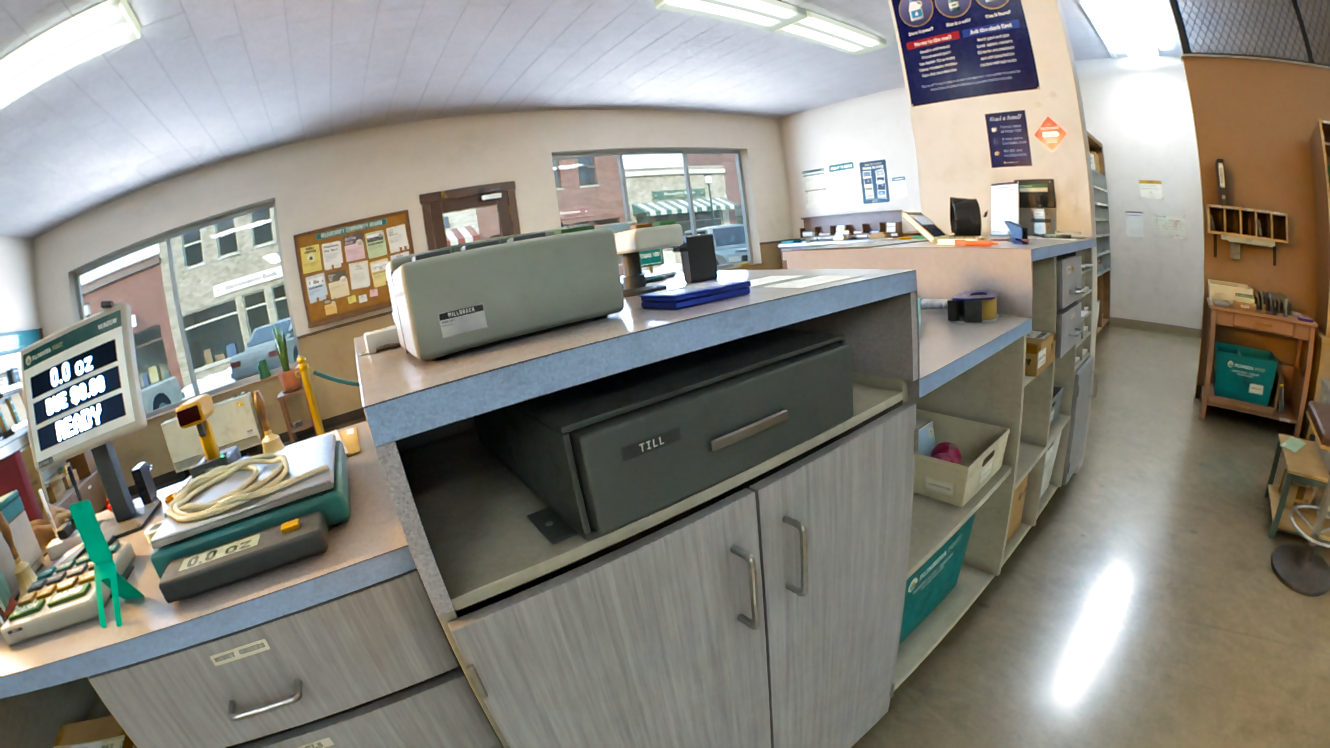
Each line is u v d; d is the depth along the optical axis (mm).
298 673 468
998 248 1195
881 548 842
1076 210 1744
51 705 308
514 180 5547
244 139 3304
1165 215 3690
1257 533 1175
